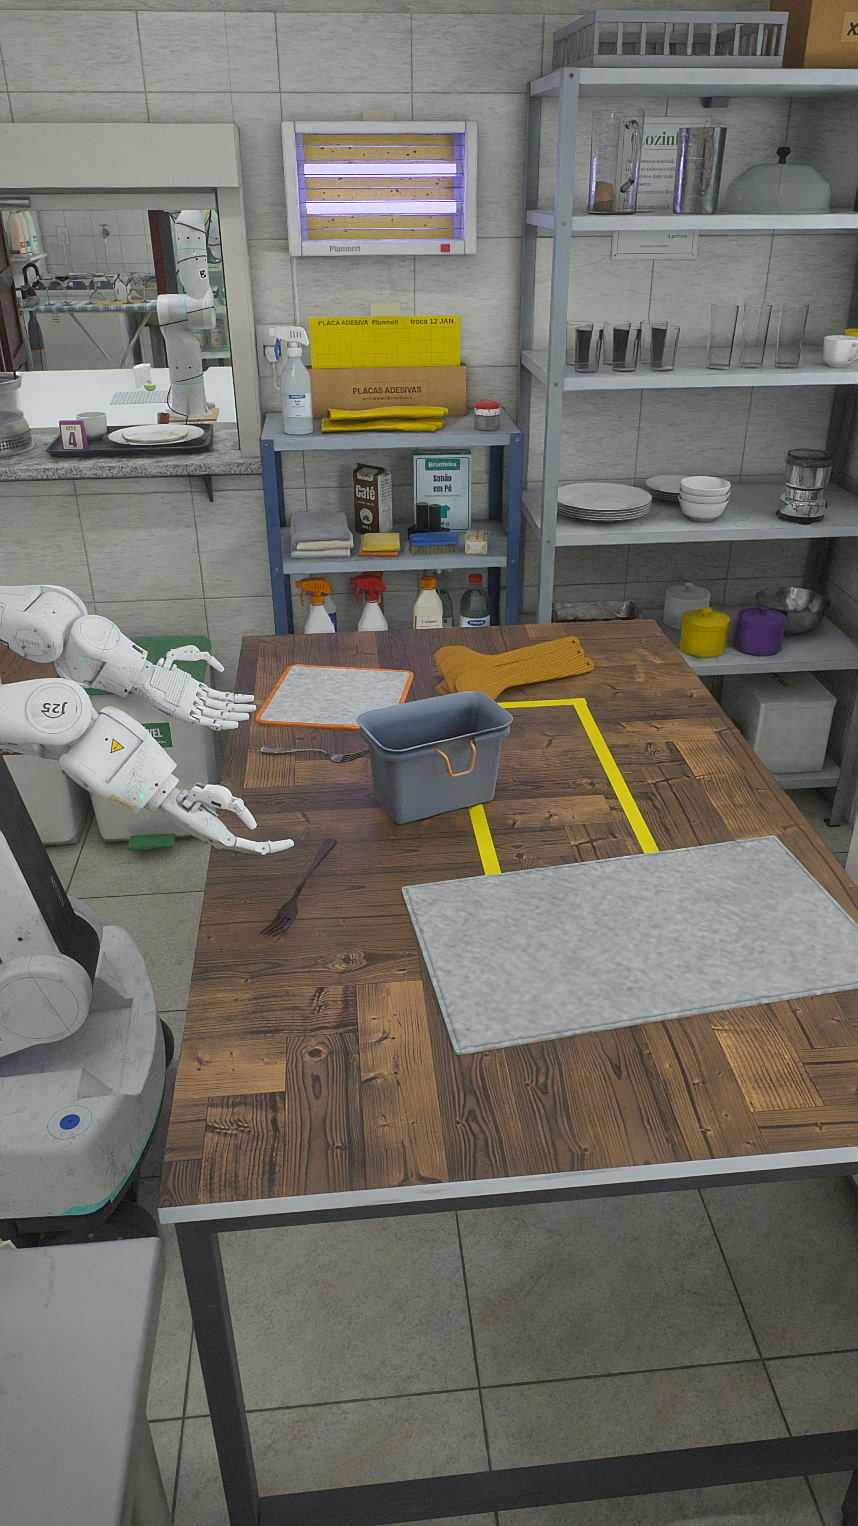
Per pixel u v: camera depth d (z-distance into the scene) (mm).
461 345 2703
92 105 2381
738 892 1398
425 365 2618
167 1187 1000
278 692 1937
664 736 1791
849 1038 1168
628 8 2398
